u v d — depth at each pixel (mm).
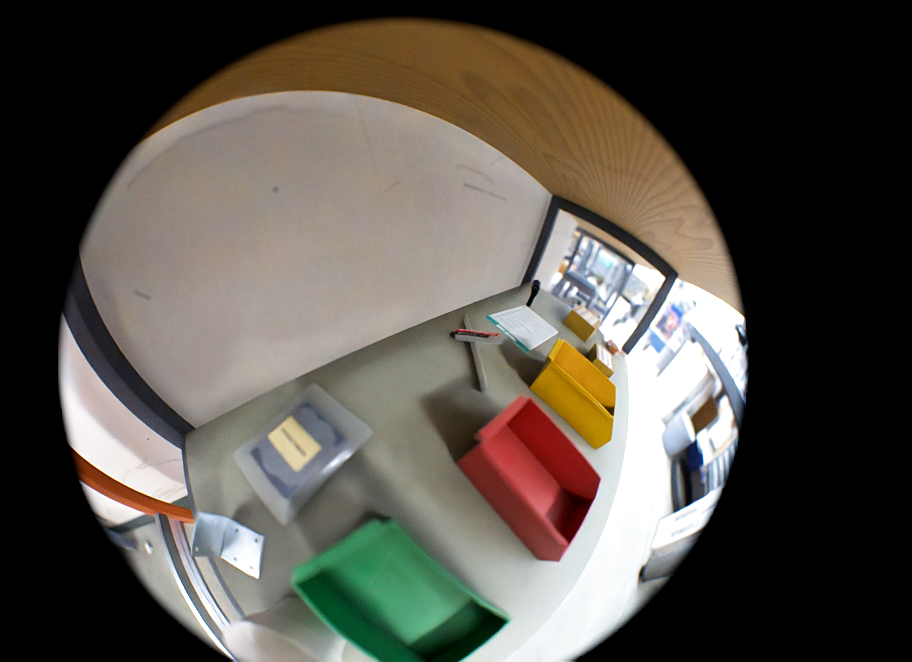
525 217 513
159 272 108
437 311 559
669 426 575
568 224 833
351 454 230
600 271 2215
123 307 77
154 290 112
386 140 179
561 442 191
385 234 303
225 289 195
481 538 166
